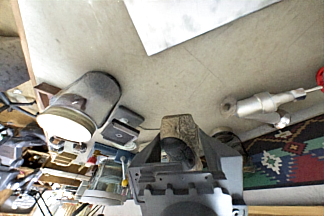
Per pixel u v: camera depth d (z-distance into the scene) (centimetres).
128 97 27.2
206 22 15.0
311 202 20.0
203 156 43.8
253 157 30.3
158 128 36.2
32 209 205.1
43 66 22.6
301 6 14.0
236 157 10.0
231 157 10.1
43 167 85.5
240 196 10.8
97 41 18.5
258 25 15.6
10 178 156.1
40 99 26.1
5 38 91.9
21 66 94.5
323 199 19.2
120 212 80.8
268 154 28.0
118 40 18.2
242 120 30.5
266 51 17.9
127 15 15.8
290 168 23.9
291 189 22.5
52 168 86.7
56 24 17.1
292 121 27.1
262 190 25.9
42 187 210.4
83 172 96.3
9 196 196.3
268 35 16.4
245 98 25.0
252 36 16.6
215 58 19.2
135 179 11.1
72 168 93.6
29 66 22.8
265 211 23.0
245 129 33.4
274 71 20.2
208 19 14.8
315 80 20.9
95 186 40.6
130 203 74.7
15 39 90.1
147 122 34.2
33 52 20.6
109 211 99.6
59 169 88.7
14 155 155.8
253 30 16.1
